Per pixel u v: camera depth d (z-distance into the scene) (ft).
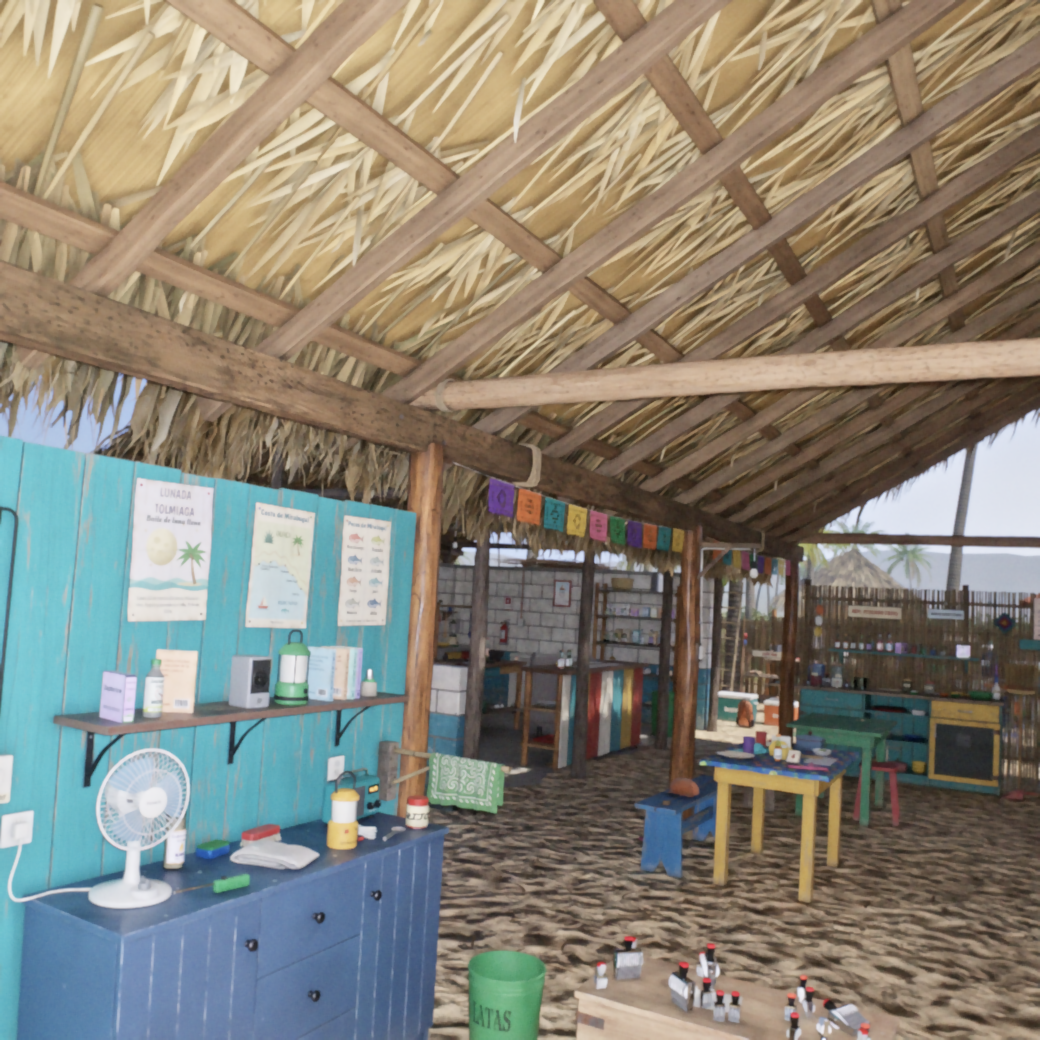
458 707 22.450
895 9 9.515
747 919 15.552
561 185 10.499
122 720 7.600
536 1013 9.927
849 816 24.017
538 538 22.085
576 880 17.285
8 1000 7.351
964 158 13.687
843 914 16.009
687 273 13.171
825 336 16.547
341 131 8.314
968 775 28.142
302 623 10.492
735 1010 8.292
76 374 8.941
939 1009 12.111
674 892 16.858
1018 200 15.561
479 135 9.245
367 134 8.247
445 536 46.441
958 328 19.894
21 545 7.503
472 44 8.160
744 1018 8.410
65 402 9.382
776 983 12.837
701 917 15.553
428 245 10.505
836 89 9.837
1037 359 8.975
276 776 10.145
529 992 9.818
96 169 7.713
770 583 40.445
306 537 10.555
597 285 12.403
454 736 22.381
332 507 10.961
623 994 8.836
